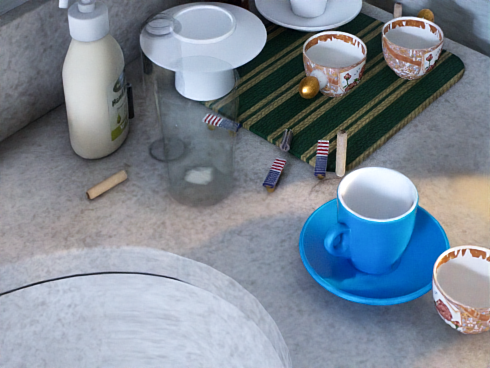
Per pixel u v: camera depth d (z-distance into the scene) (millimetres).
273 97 924
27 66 875
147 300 802
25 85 882
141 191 830
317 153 844
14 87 872
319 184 834
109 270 791
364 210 761
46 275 782
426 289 713
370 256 721
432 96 924
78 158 865
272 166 836
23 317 792
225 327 780
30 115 900
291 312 724
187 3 960
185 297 791
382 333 707
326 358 690
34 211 812
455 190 826
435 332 706
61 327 808
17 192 831
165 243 781
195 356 810
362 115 901
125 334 819
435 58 924
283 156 864
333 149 863
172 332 810
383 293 718
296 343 701
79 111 832
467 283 726
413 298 709
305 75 952
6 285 772
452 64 966
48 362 817
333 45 941
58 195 827
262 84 941
